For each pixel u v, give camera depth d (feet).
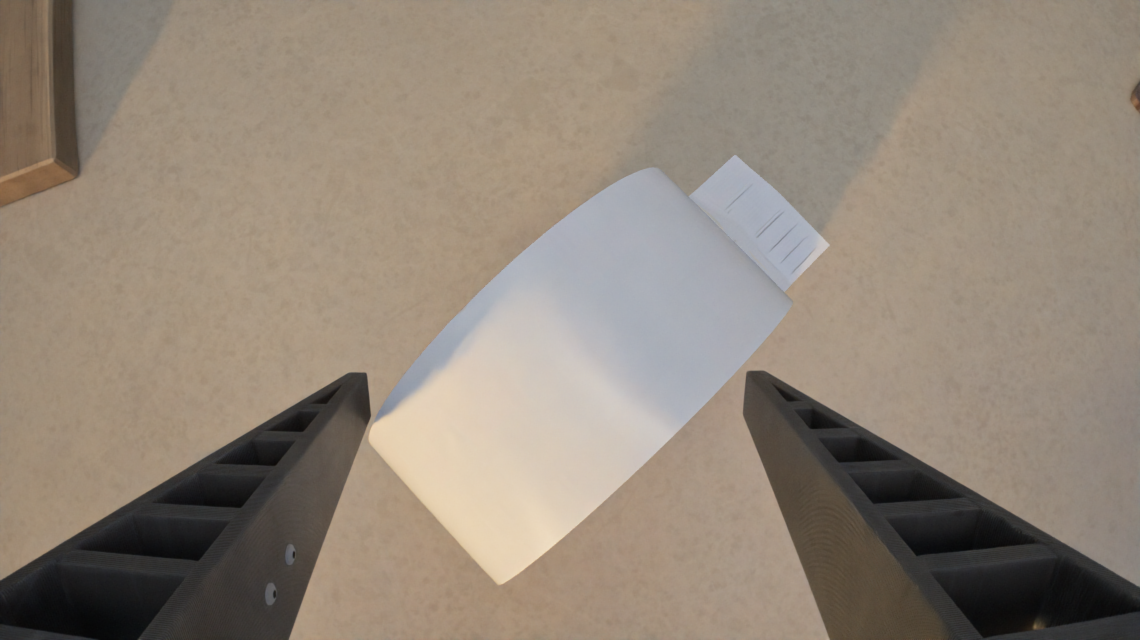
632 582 0.731
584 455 0.454
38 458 0.728
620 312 0.467
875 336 0.793
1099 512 0.760
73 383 0.748
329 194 0.804
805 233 0.814
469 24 0.854
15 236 0.780
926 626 0.255
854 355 0.788
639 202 0.511
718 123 0.839
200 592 0.261
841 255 0.811
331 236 0.794
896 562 0.286
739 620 0.726
